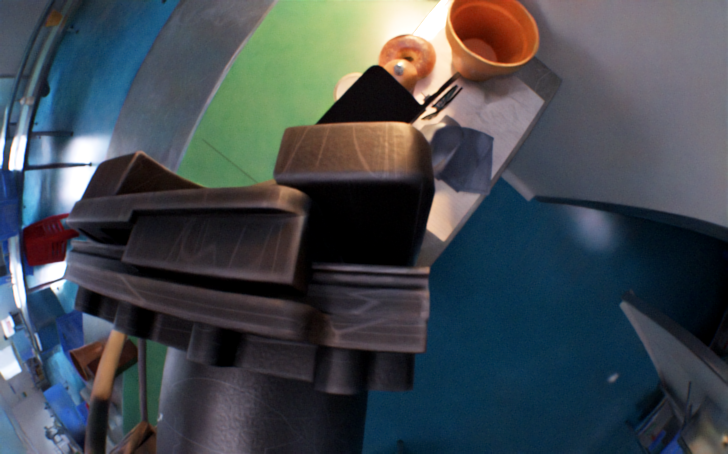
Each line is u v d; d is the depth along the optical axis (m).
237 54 0.471
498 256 1.170
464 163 0.423
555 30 0.267
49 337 1.800
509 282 1.179
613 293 1.054
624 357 1.077
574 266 1.091
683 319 0.889
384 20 0.406
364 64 0.431
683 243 0.849
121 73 1.417
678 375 0.615
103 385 0.055
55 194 1.895
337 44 0.431
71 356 0.682
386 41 0.414
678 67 0.094
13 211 0.928
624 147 0.344
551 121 0.511
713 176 0.121
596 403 1.165
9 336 2.380
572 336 1.147
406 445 1.485
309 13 0.427
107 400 0.052
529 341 1.206
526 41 0.286
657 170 0.285
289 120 0.476
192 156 0.532
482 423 1.349
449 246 1.210
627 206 0.474
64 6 0.603
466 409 1.350
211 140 0.516
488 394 1.306
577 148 0.508
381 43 0.417
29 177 2.156
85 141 1.620
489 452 1.385
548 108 0.477
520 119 0.396
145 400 0.177
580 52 0.263
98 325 0.777
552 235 1.095
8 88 1.116
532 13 0.272
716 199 0.130
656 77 0.152
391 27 0.406
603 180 0.507
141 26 1.314
